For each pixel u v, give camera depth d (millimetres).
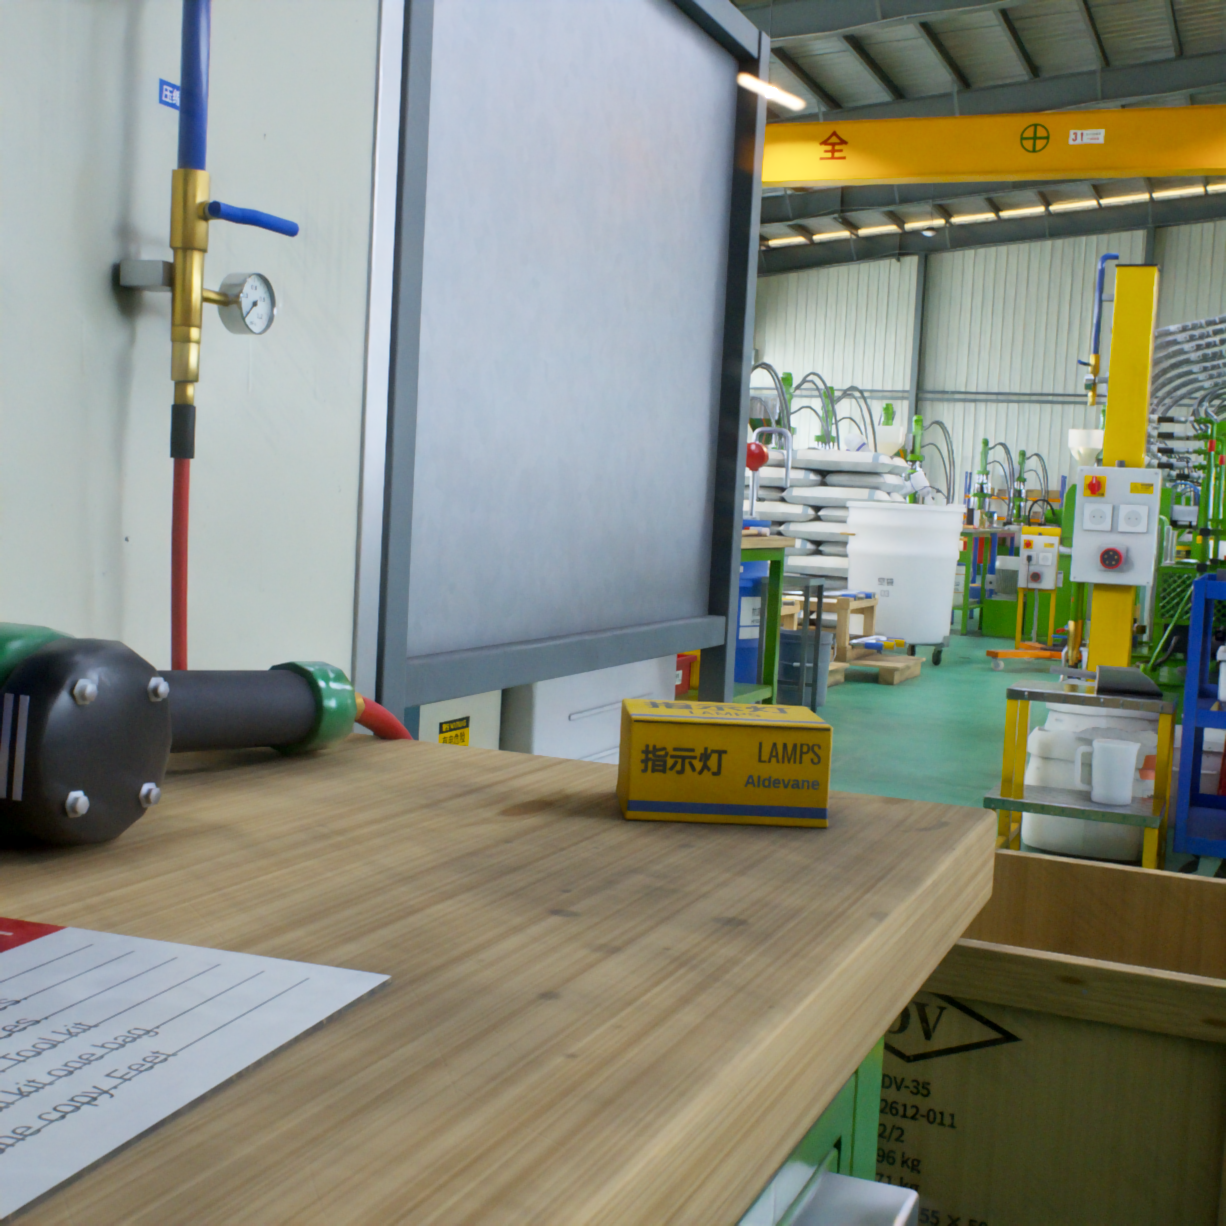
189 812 591
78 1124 300
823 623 10971
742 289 2753
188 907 461
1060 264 33209
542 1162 297
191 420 1257
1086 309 33066
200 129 1240
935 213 33417
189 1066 332
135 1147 295
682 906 491
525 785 682
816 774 620
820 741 619
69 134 1203
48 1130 296
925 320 34344
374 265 1605
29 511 1194
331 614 1588
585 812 630
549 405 2135
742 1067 358
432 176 1804
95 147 1230
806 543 10941
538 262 2072
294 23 1457
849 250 34724
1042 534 11108
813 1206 564
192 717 640
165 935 432
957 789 5566
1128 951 2202
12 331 1164
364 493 1619
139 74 1270
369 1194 280
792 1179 545
